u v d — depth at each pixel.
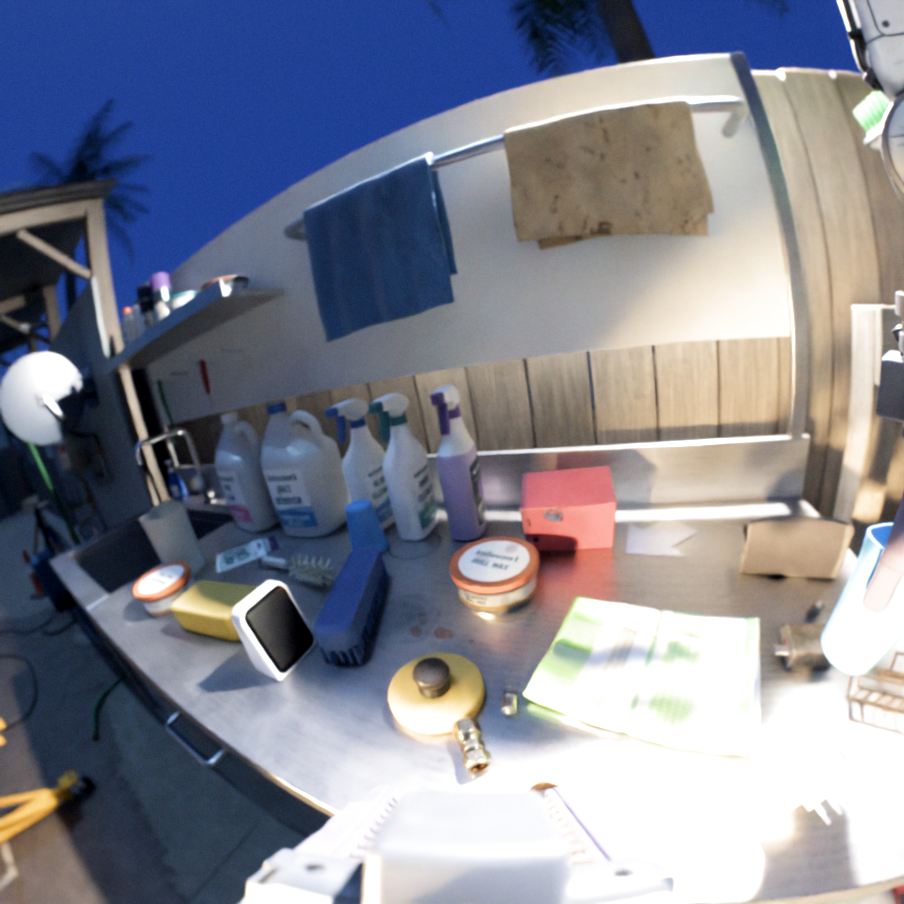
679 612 0.344
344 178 0.667
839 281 0.445
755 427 0.631
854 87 0.244
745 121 0.336
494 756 0.267
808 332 0.517
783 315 0.428
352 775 0.266
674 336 0.529
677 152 0.343
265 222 0.785
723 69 0.309
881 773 0.094
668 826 0.158
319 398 1.109
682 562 0.453
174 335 0.884
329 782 0.259
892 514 0.491
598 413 0.786
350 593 0.470
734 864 0.108
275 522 0.888
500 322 0.651
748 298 0.449
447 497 0.642
